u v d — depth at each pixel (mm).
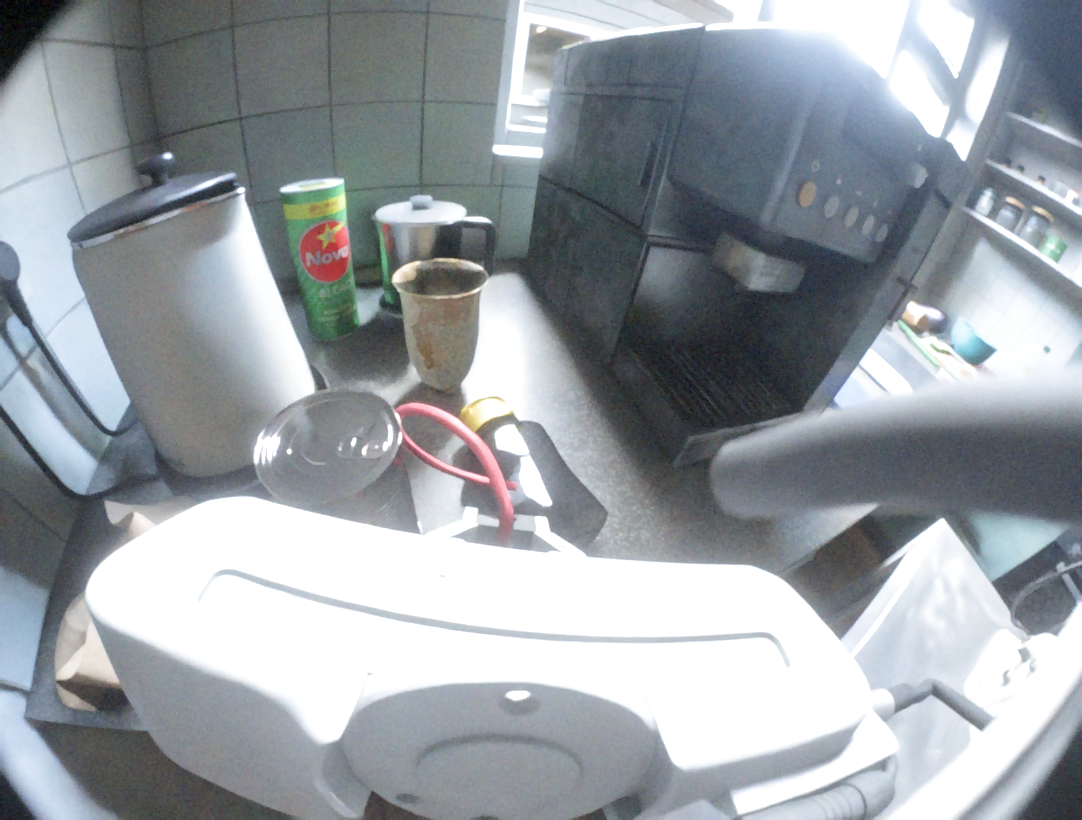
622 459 330
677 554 267
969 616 215
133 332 143
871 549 1321
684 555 267
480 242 593
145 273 131
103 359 246
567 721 50
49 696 98
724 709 55
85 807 84
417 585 85
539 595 90
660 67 206
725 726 51
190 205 131
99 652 106
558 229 435
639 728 52
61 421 186
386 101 384
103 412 245
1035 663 114
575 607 87
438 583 87
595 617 84
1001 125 511
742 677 64
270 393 231
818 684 59
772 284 256
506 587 91
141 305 138
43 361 165
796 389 340
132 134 231
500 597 86
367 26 298
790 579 1206
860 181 163
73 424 201
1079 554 421
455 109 421
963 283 1034
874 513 1297
